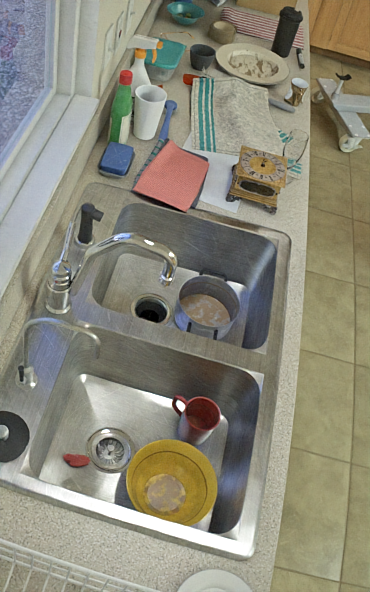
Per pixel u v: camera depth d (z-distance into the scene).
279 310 1.265
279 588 1.679
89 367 1.346
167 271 1.041
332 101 3.133
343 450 1.994
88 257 1.084
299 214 1.476
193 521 1.073
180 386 1.286
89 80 1.439
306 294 2.464
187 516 1.121
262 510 0.978
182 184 1.505
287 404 1.118
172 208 1.460
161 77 1.853
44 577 0.897
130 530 0.953
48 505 0.977
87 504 0.977
